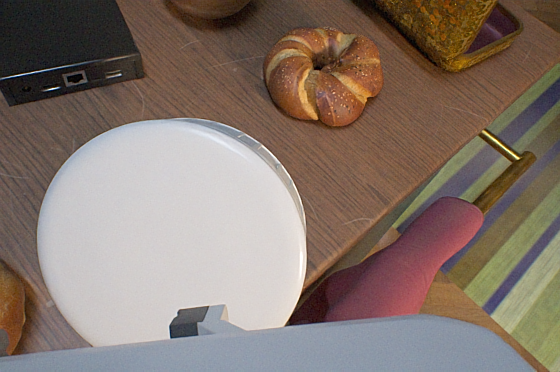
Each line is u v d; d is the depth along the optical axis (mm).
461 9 373
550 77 1867
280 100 386
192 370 80
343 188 374
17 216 320
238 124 389
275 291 234
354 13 484
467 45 407
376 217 366
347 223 358
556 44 511
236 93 406
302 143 390
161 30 429
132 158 224
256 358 82
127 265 235
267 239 228
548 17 2075
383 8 479
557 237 1483
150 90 392
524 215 1506
